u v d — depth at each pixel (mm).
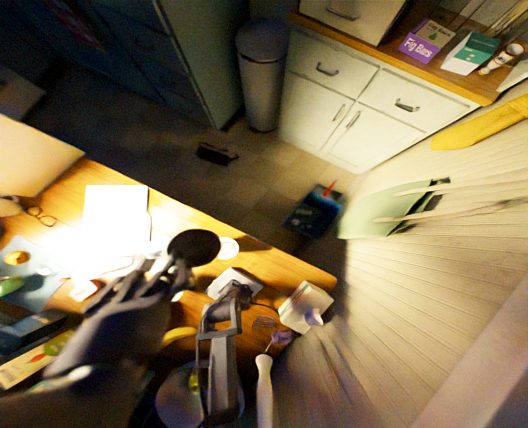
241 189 1285
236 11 731
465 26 523
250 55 738
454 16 525
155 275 193
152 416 1074
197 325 503
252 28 717
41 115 1316
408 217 408
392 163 910
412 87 574
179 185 1286
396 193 523
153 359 498
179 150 1301
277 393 429
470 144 485
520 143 360
